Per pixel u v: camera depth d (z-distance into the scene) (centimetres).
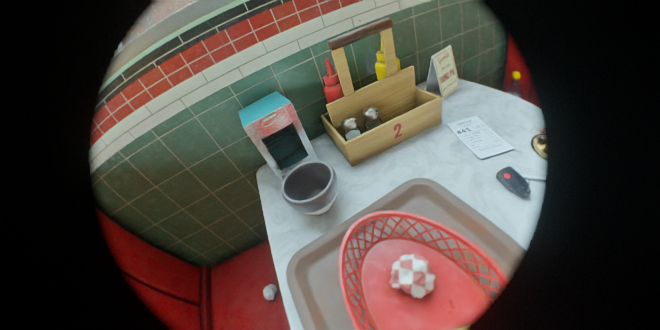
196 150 49.8
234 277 66.1
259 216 69.4
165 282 52.3
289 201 34.1
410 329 20.8
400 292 24.4
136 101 38.9
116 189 46.1
